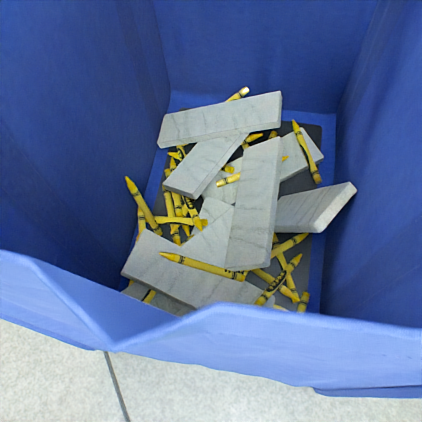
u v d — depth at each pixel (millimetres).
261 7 420
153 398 426
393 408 417
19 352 447
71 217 326
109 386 432
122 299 97
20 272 95
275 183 445
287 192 512
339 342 94
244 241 430
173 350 302
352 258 336
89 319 84
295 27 432
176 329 81
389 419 414
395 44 306
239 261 421
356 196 352
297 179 519
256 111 488
